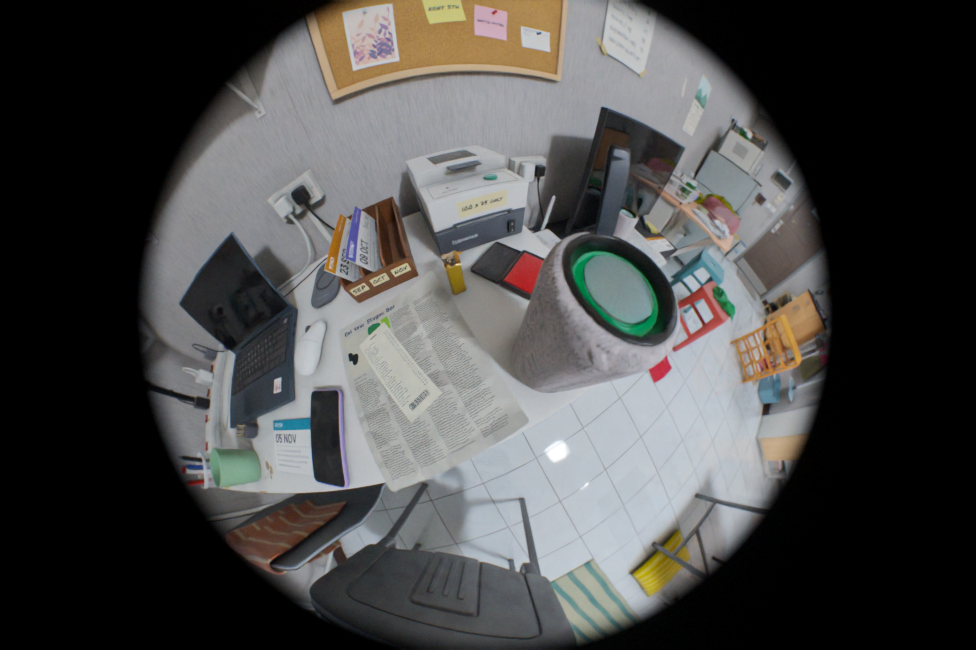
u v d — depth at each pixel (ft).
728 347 2.719
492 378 0.751
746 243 3.548
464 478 2.240
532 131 1.212
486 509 1.951
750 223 2.932
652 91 0.752
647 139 0.963
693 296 2.349
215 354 0.647
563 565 1.198
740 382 2.130
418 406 0.693
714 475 1.275
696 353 2.848
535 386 0.585
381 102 0.637
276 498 0.962
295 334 0.886
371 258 0.937
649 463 1.963
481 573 0.545
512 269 0.974
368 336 0.863
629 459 2.098
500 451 2.455
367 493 0.965
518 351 0.560
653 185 1.644
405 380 0.748
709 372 2.544
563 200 2.154
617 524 1.474
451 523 1.811
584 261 0.318
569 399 0.687
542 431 2.572
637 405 2.567
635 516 1.467
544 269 0.302
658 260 1.957
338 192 1.007
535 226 2.404
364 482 0.513
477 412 0.681
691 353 2.873
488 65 0.596
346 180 0.972
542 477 2.182
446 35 0.348
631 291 0.266
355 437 0.616
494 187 0.809
